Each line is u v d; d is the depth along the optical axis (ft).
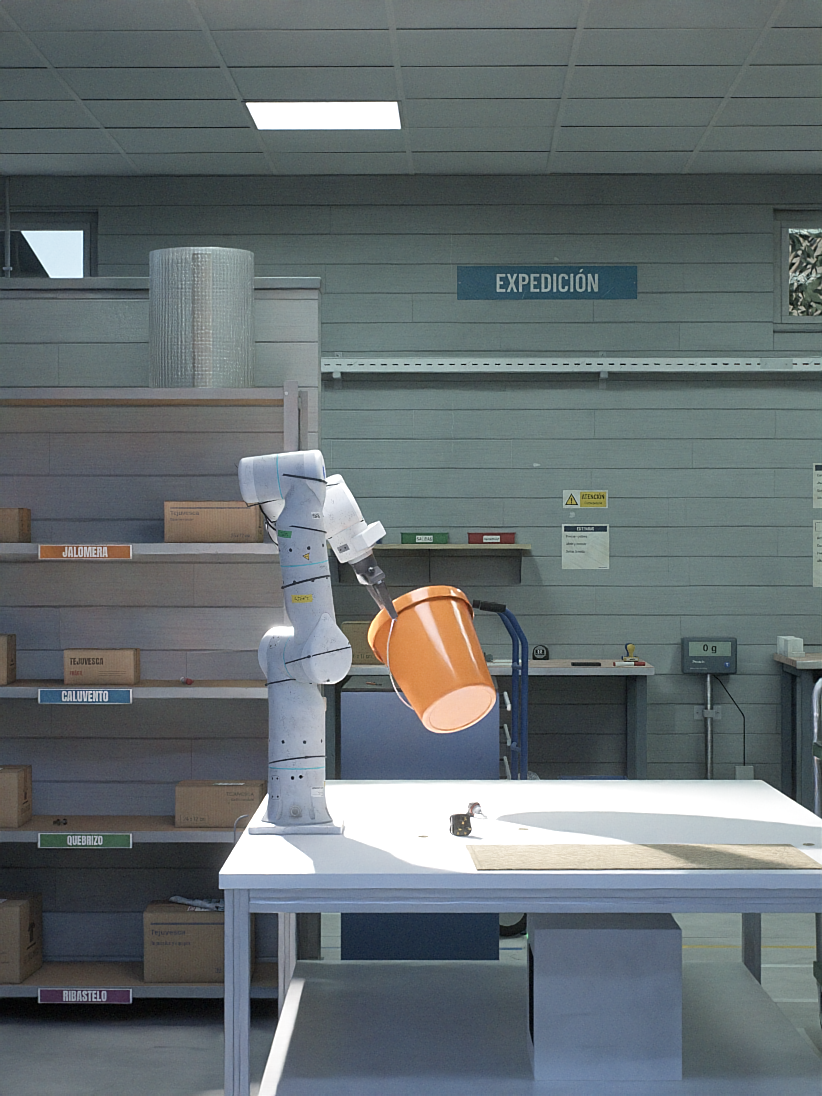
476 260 35.507
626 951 16.484
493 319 35.500
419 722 22.646
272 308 23.576
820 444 35.393
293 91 29.134
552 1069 16.483
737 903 15.181
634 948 16.484
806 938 27.429
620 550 35.453
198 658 23.585
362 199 35.545
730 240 35.430
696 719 35.424
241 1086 15.179
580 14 24.914
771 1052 17.415
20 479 23.624
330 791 20.334
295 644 17.289
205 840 22.153
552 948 16.485
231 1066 15.179
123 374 23.604
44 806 23.611
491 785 20.861
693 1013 18.887
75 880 23.604
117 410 23.605
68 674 22.529
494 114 30.658
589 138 32.459
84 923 23.601
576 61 27.381
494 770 22.630
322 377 35.553
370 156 33.938
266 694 22.144
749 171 35.235
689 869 15.309
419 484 35.518
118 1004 23.414
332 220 35.556
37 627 23.616
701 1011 18.969
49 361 23.621
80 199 35.638
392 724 22.652
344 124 31.236
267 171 35.266
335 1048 17.551
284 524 17.174
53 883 23.608
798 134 32.143
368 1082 16.426
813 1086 16.306
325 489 17.327
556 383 35.479
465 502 35.502
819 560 35.384
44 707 23.614
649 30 25.758
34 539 23.619
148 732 23.591
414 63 27.471
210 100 29.659
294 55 27.053
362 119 30.875
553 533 35.476
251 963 22.511
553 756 35.468
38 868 23.617
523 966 21.029
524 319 35.490
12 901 22.552
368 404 35.537
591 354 35.470
